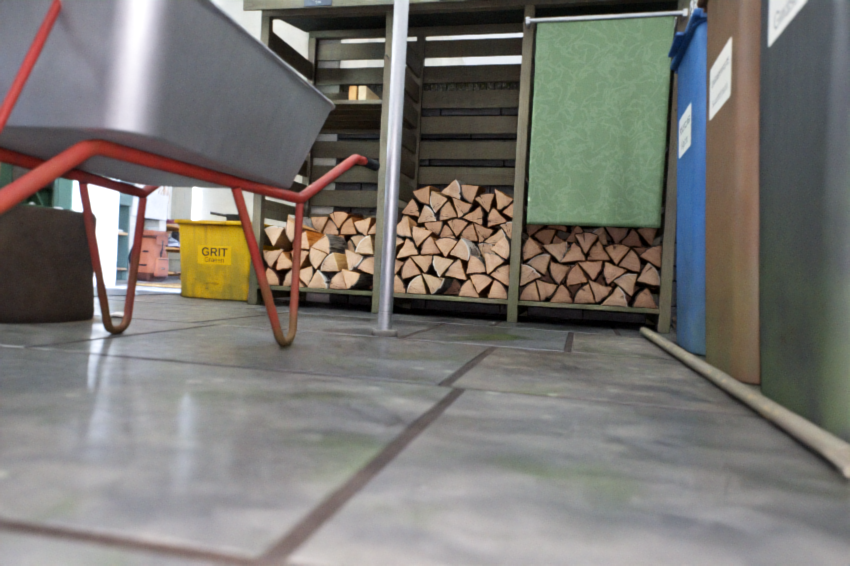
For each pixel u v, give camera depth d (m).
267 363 1.324
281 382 1.118
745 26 1.382
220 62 1.164
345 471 0.645
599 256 2.867
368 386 1.122
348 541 0.482
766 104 1.180
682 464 0.740
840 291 0.875
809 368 0.948
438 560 0.458
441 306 3.628
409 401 1.010
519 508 0.569
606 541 0.509
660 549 0.500
